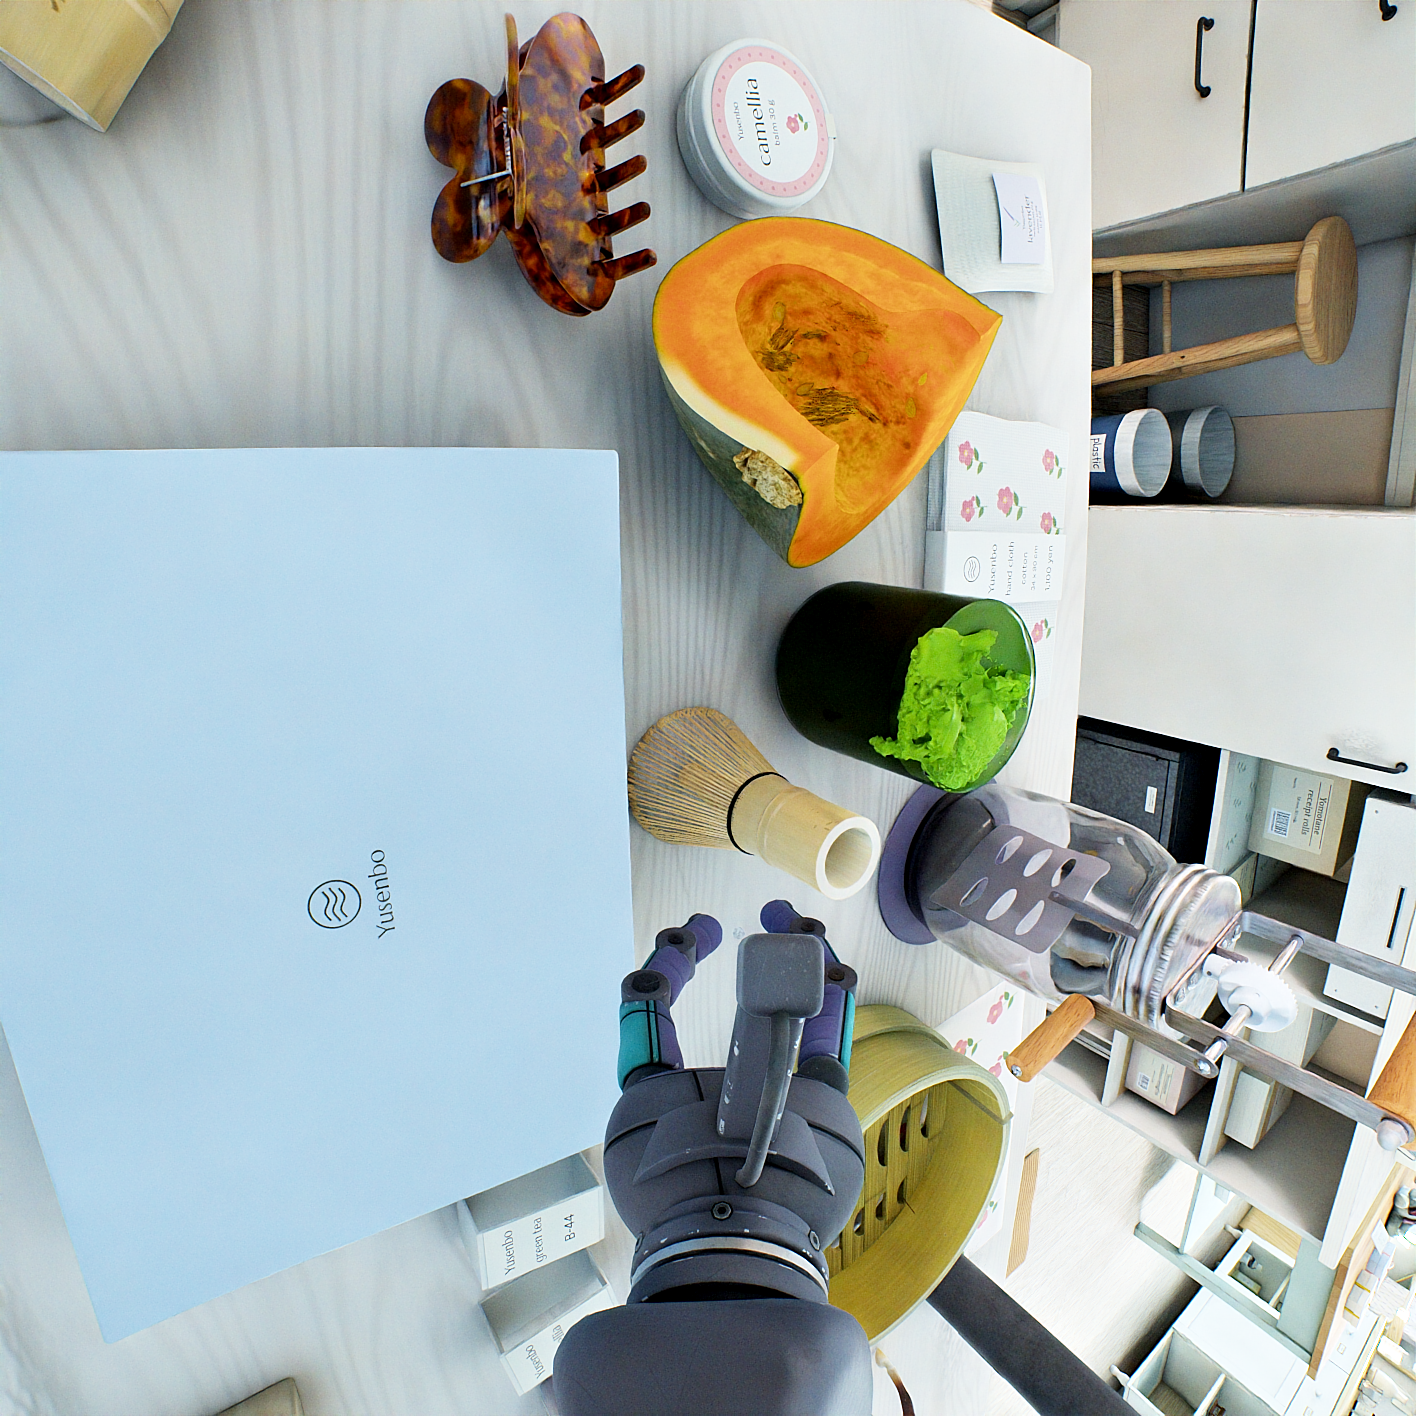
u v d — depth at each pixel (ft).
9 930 0.571
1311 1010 4.725
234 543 0.622
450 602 0.737
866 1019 1.466
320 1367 1.011
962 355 0.912
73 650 0.567
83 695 0.576
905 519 1.339
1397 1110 0.820
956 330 0.894
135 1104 0.645
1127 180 4.552
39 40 0.555
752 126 0.952
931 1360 2.087
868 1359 0.371
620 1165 0.496
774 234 0.915
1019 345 1.430
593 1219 1.105
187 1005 0.659
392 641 0.713
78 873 0.594
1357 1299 8.677
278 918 0.695
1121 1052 5.845
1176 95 4.193
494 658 0.771
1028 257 1.297
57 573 0.552
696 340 0.868
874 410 1.045
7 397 0.656
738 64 0.923
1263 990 1.023
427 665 0.735
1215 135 4.071
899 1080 1.295
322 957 0.724
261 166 0.733
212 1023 0.674
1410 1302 12.351
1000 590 1.443
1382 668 3.907
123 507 0.570
